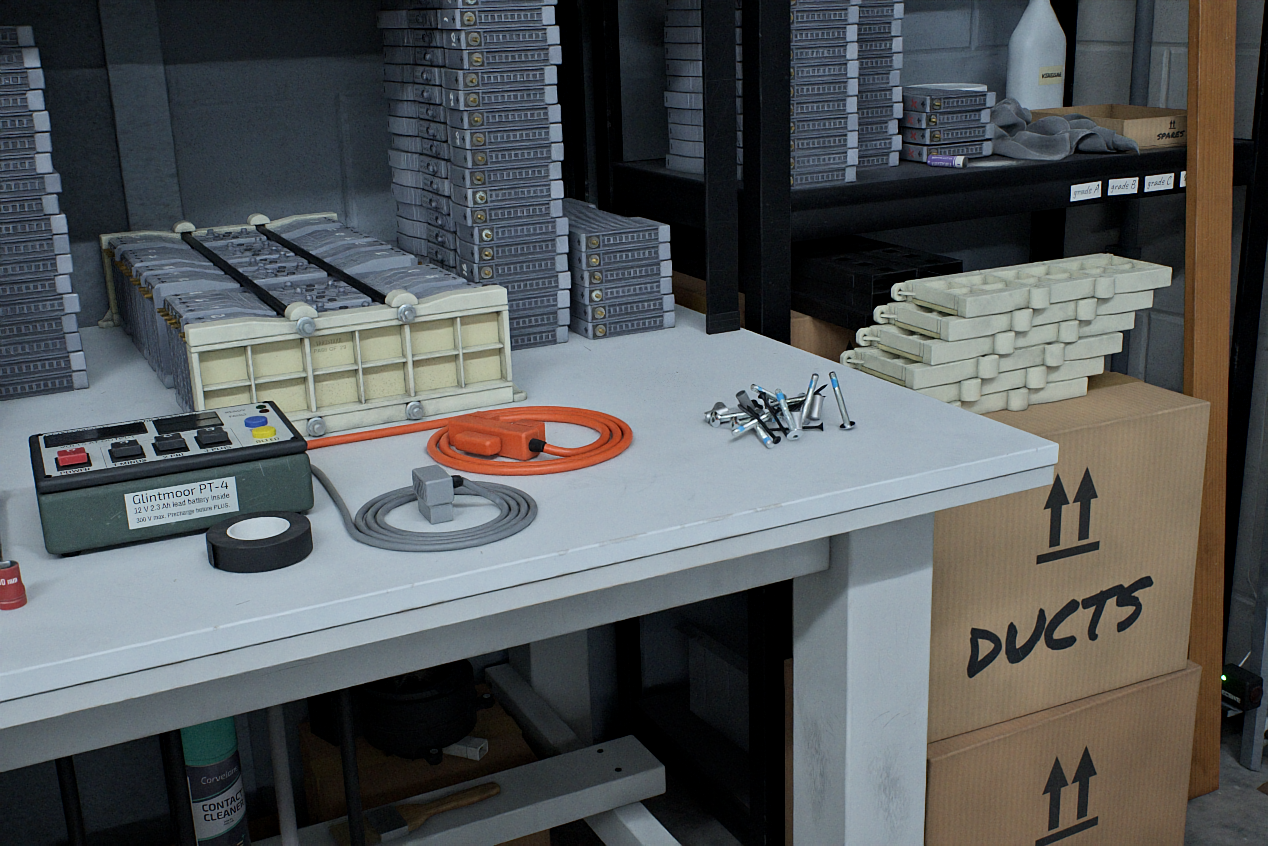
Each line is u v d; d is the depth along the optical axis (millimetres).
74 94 1639
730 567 1165
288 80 1745
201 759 1431
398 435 1224
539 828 1625
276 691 1010
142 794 1893
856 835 1270
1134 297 1542
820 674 1259
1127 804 1612
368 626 907
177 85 1688
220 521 1006
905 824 1295
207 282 1390
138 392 1392
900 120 1780
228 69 1709
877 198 1606
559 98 1835
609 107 1835
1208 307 1841
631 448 1167
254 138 1744
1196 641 1939
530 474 1108
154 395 1379
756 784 1765
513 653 2019
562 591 966
